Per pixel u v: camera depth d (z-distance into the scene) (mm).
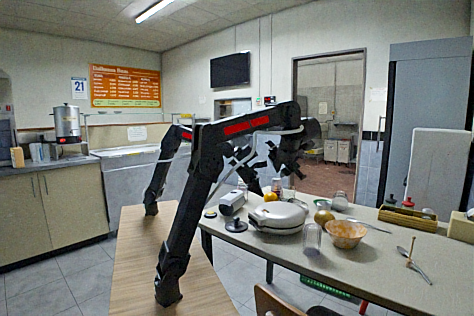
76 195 1967
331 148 5938
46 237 1799
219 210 1145
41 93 3560
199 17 3353
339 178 4720
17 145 1693
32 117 3508
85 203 2035
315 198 1377
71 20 3089
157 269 574
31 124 3510
